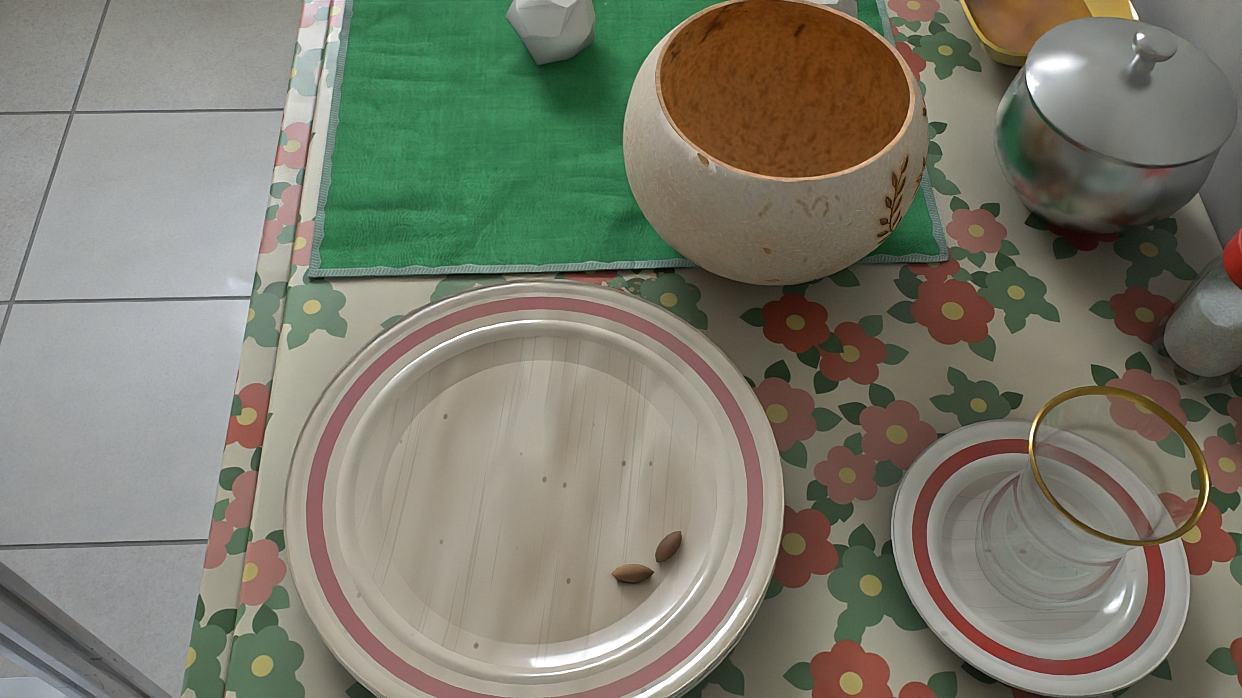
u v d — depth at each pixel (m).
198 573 1.177
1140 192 0.457
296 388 0.455
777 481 0.411
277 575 0.411
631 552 0.405
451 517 0.411
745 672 0.395
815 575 0.416
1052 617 0.403
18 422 1.271
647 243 0.500
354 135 0.532
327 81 0.555
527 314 0.453
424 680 0.370
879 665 0.398
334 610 0.382
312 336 0.470
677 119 0.506
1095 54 0.463
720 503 0.411
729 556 0.398
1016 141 0.479
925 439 0.449
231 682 0.390
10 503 1.216
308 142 0.559
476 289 0.456
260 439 0.465
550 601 0.394
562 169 0.524
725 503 0.409
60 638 0.767
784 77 0.510
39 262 1.398
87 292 1.375
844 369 0.467
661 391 0.440
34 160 1.492
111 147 1.508
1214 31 0.531
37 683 0.886
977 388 0.463
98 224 1.434
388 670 0.371
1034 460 0.345
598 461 0.425
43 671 0.770
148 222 1.438
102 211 1.446
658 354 0.445
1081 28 0.480
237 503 0.449
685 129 0.508
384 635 0.379
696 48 0.491
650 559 0.404
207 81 1.582
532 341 0.451
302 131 0.562
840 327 0.479
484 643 0.384
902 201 0.434
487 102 0.546
